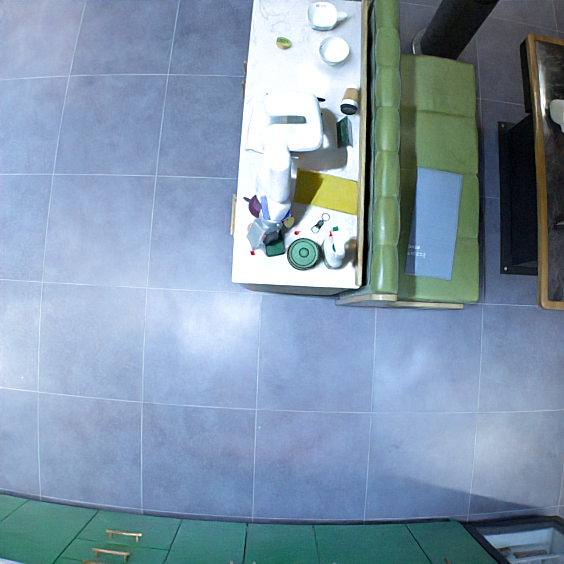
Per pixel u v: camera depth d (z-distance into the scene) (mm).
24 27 2678
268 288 2274
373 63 1923
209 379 2607
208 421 2590
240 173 1845
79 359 2568
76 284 2596
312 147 1467
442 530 2406
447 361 2694
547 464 2689
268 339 2642
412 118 2333
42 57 2672
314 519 2586
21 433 2513
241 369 2622
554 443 2701
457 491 2645
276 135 1429
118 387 2572
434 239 2287
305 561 2053
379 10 1863
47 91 2659
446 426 2668
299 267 1764
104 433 2548
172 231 2650
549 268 1992
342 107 1837
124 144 2666
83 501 2509
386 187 1803
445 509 2634
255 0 1902
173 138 2686
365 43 1853
